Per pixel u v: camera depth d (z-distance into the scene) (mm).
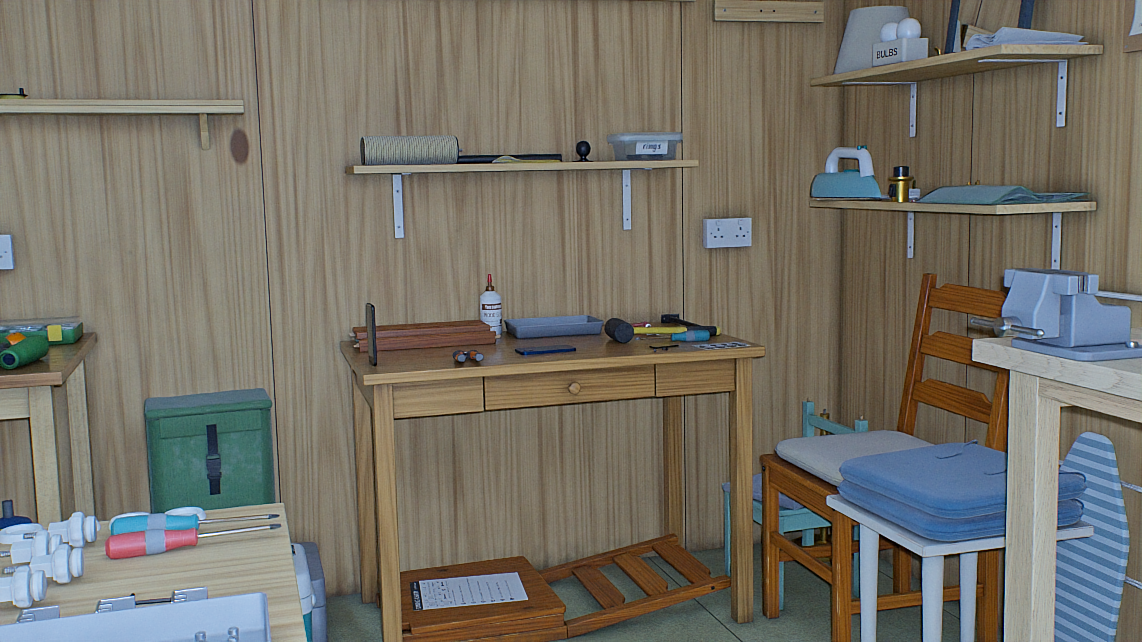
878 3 3319
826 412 3649
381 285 3186
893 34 2859
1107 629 2413
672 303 3450
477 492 3337
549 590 3015
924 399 3004
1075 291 1642
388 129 3143
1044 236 2700
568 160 3303
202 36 2977
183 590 1176
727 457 3564
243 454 2854
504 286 3290
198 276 3041
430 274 3223
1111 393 1596
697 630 2952
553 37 3249
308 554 3068
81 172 2930
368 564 3175
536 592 3003
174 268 3021
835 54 3514
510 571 3166
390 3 3106
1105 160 2502
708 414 3528
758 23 3427
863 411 3523
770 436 3600
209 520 1458
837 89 3529
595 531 3461
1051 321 1677
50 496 2421
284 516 1518
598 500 3453
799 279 3566
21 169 2889
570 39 3264
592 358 2760
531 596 2975
